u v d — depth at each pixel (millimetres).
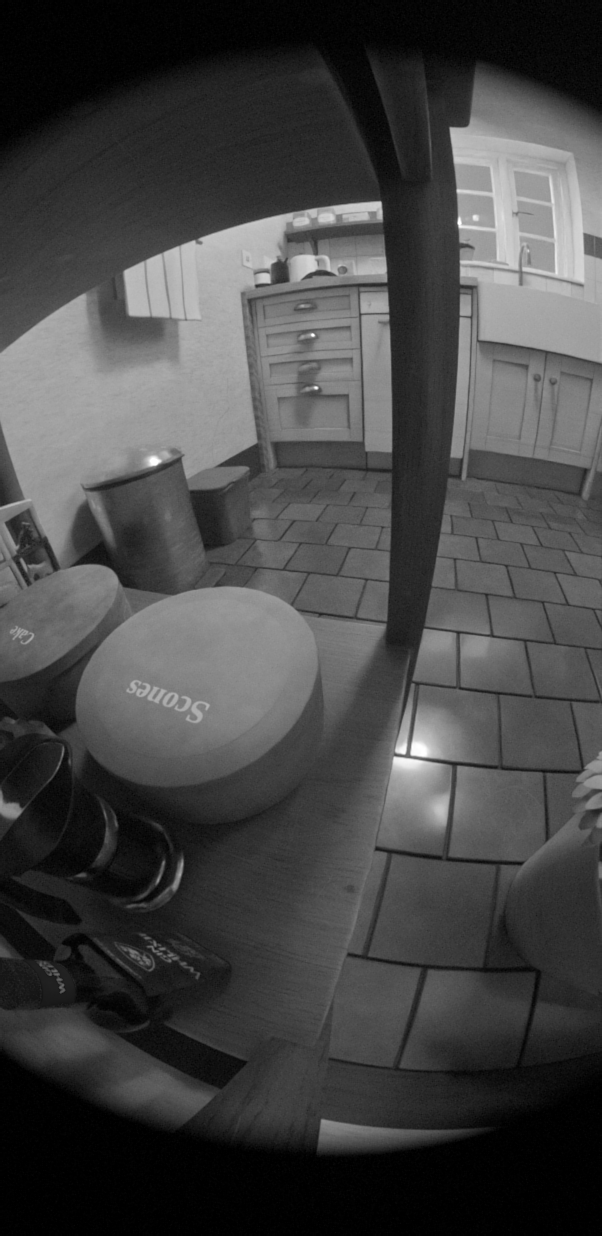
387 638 376
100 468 591
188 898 179
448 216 123
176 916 166
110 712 220
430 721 534
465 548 965
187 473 1113
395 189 117
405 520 283
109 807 165
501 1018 161
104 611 327
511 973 209
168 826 225
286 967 141
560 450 1220
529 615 718
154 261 573
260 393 1437
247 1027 101
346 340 1201
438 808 414
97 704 225
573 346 912
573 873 162
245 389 1356
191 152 66
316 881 194
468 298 940
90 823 131
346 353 1232
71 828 113
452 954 249
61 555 681
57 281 166
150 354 794
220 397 1196
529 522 1100
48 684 271
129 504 621
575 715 499
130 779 178
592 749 440
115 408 741
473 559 916
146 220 126
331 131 63
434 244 141
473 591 803
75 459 665
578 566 868
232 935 159
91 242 128
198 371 1028
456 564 900
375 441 1443
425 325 181
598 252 848
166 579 752
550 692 547
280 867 203
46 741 137
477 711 538
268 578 891
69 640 292
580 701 526
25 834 96
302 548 1006
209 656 265
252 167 92
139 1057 74
